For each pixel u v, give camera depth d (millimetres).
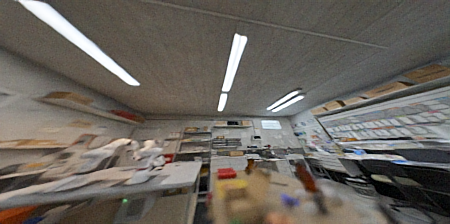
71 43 995
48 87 1307
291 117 3843
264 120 3779
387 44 1119
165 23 860
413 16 870
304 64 1366
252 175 609
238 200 525
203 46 1071
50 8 728
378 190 1789
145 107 2649
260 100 2459
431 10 833
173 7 765
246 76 1569
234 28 915
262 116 3848
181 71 1418
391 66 1460
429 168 1386
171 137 2799
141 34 937
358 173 1965
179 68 1362
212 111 3149
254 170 630
